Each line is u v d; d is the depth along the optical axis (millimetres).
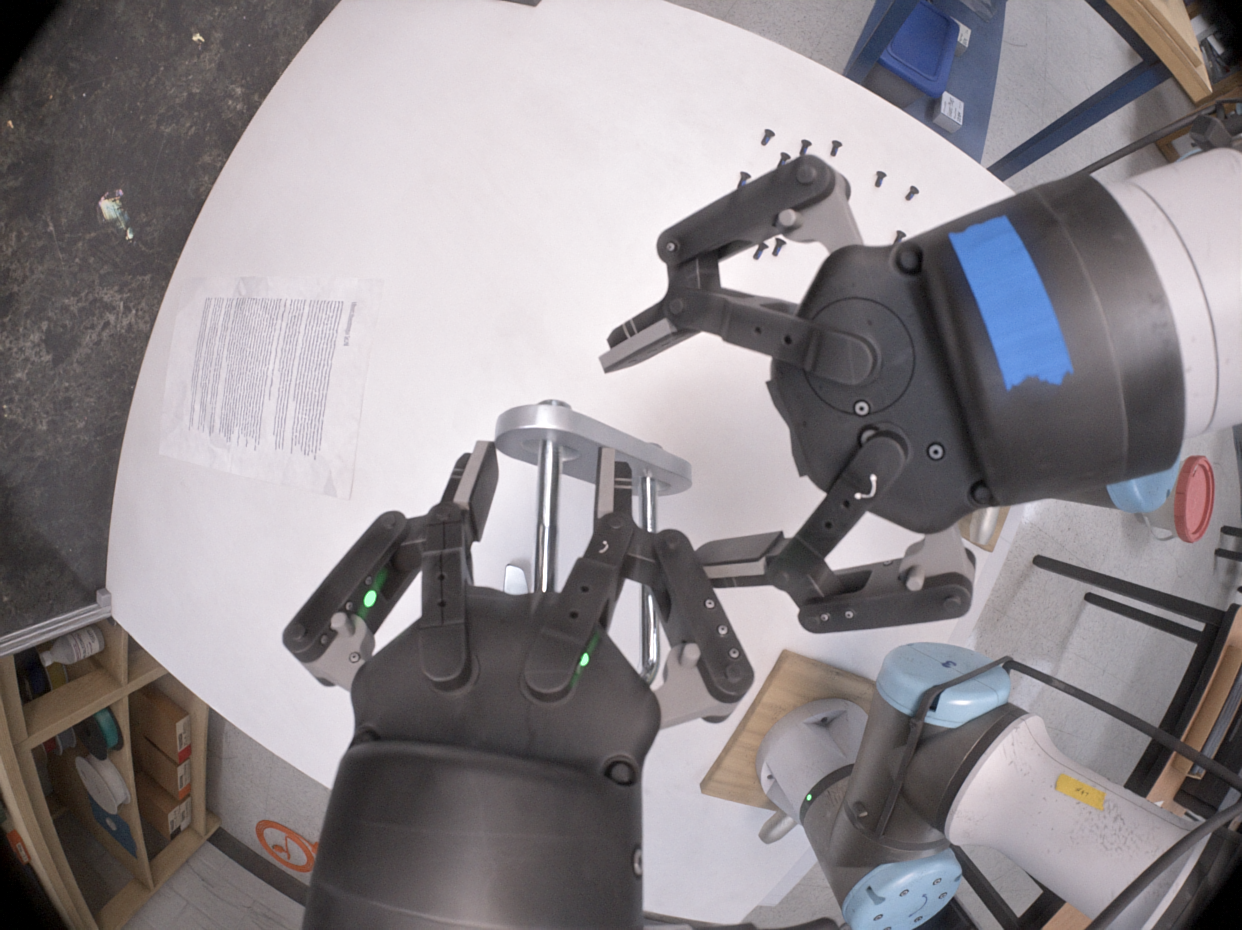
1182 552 1221
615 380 396
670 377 397
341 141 377
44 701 444
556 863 63
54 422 275
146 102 230
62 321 252
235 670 404
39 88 114
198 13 215
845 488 121
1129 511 203
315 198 380
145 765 961
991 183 392
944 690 215
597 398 397
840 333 108
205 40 245
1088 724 1247
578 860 66
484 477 173
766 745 389
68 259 232
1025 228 67
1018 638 1206
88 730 606
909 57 758
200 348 384
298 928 1009
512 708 105
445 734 97
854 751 332
